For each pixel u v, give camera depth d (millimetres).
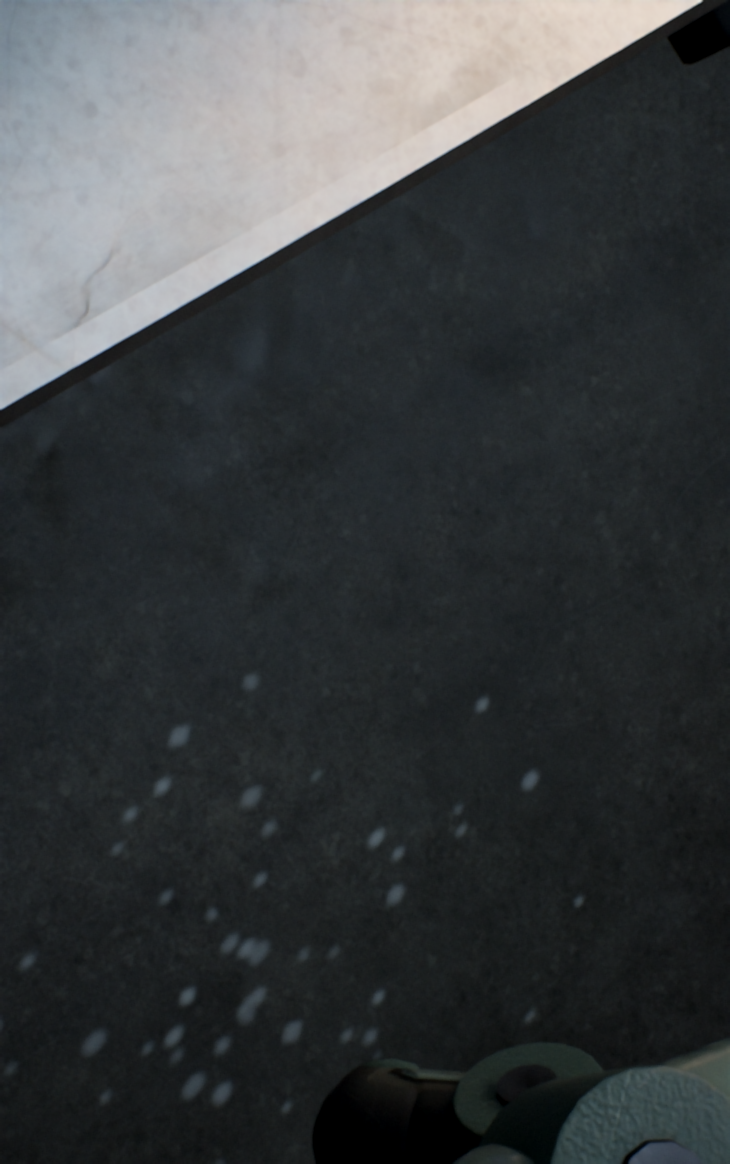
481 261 1190
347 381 1144
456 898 1159
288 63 263
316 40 265
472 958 1162
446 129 273
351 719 1134
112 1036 1059
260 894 1102
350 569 1139
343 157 266
